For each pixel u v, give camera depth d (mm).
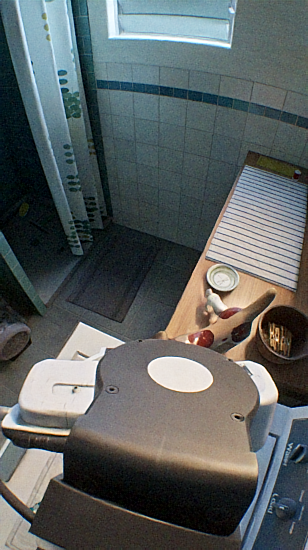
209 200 1661
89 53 1184
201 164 1488
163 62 1114
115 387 82
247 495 53
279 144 1203
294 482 418
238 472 55
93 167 1776
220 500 54
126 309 1762
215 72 1066
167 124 1375
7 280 1479
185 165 1537
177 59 1080
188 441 64
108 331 1679
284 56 891
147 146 1536
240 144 1296
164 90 1226
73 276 1915
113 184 1889
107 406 73
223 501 54
